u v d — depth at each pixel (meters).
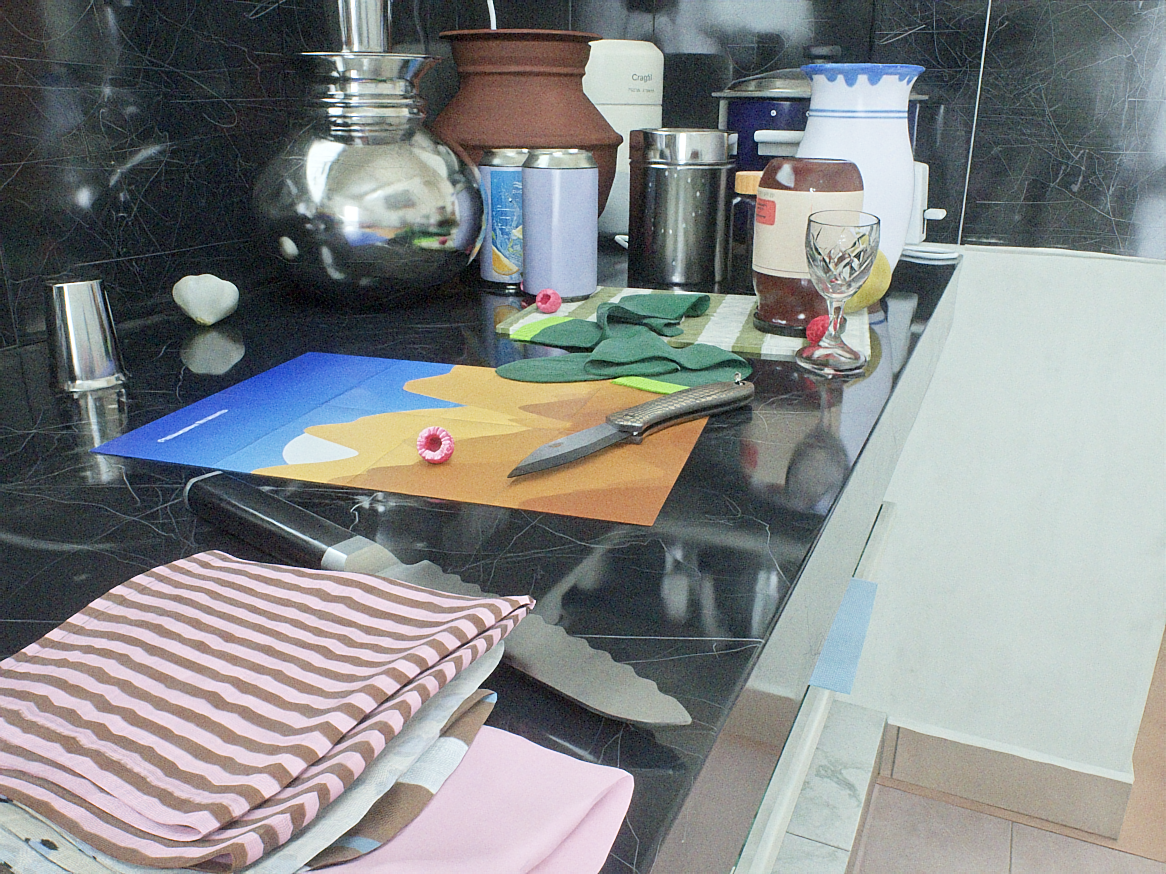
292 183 0.725
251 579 0.328
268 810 0.206
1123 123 1.027
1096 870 1.219
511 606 0.287
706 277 0.932
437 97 1.112
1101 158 1.047
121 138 0.733
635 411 0.510
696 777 0.255
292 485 0.440
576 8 1.381
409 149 0.742
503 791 0.240
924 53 1.091
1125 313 1.085
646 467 0.464
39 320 0.692
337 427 0.516
